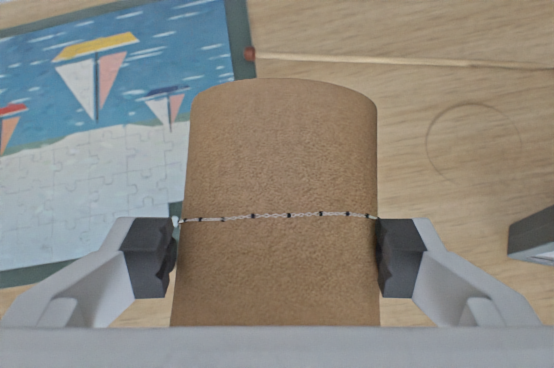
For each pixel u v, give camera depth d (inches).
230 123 4.68
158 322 12.62
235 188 4.46
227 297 4.22
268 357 2.68
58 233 13.65
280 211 4.31
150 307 12.79
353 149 4.75
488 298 3.60
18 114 15.21
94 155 14.23
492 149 12.44
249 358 2.68
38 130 14.88
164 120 14.18
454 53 13.46
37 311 3.36
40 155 14.58
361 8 14.46
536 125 12.42
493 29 13.47
